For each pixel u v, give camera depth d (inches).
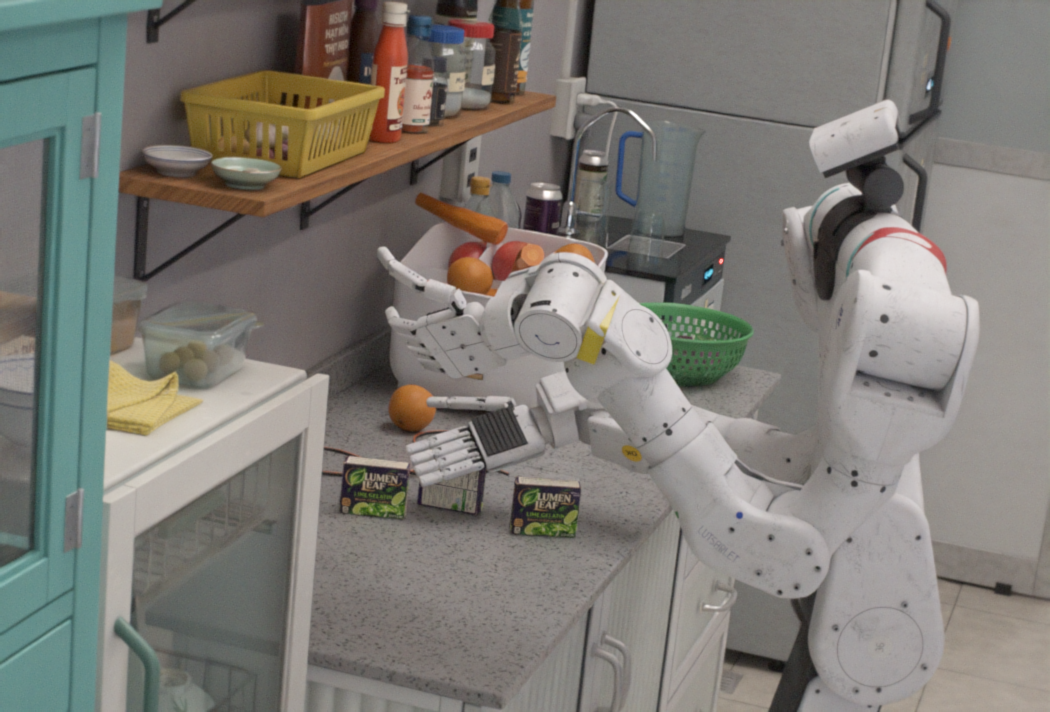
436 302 124.26
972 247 189.93
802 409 166.13
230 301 111.89
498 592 99.34
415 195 136.62
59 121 59.33
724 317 141.83
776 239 163.62
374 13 114.60
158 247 102.60
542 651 93.31
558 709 104.32
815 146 90.50
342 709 91.71
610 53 164.35
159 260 102.96
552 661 101.14
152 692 70.39
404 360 126.23
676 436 87.44
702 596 137.09
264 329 116.93
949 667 177.87
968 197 189.01
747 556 86.77
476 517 109.02
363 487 107.01
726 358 140.74
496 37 127.54
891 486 85.89
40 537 62.97
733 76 161.71
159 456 73.50
